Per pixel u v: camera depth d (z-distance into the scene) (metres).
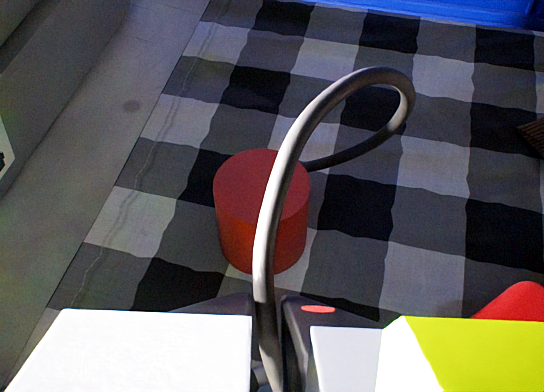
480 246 0.222
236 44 0.300
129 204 0.237
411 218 0.231
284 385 0.109
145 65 0.292
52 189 0.243
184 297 0.210
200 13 0.319
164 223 0.231
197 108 0.271
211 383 0.055
